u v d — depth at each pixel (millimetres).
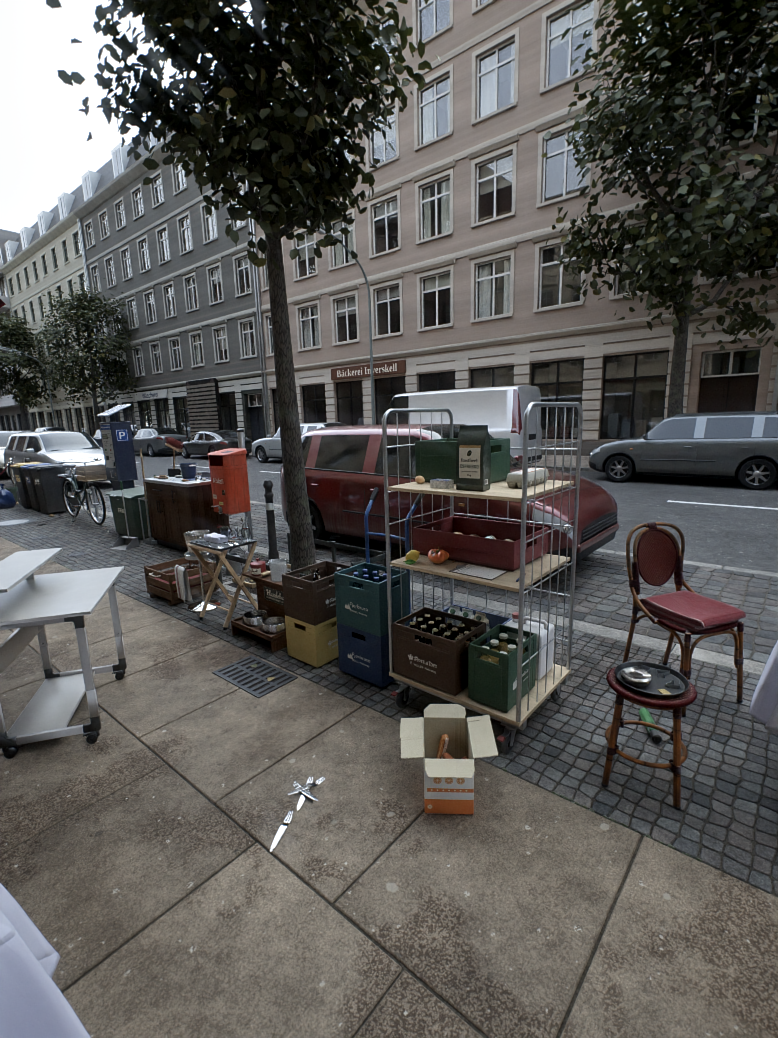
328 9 3180
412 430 5359
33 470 9269
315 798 2120
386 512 2609
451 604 3210
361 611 2993
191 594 4608
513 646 2464
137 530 7058
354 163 4431
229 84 3493
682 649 2626
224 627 3940
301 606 3268
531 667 2537
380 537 5575
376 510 5515
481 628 2658
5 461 14638
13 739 2481
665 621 2728
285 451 4469
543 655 2646
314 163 4199
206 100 3730
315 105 3695
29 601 2583
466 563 2591
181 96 3629
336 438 6019
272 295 4192
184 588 4320
